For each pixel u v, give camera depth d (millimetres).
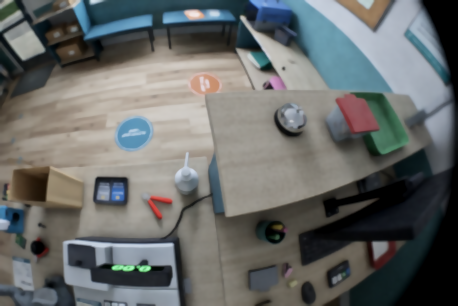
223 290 443
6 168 1480
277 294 409
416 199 157
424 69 298
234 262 489
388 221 167
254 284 430
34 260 466
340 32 836
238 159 339
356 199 394
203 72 1964
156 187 632
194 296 438
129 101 1809
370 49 629
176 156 1492
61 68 2255
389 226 148
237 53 2101
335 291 360
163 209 593
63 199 492
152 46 2142
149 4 1931
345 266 391
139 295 350
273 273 440
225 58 2085
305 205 557
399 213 164
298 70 1192
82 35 2139
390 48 480
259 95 415
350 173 300
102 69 2117
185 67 2020
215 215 574
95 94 1899
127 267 305
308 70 1196
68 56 2117
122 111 1750
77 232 549
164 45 2278
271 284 421
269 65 1814
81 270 348
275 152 341
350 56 816
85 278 337
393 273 371
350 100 300
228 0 1938
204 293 442
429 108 229
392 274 375
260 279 436
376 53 593
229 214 290
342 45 860
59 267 473
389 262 436
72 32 1814
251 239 523
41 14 1581
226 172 328
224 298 428
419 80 344
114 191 623
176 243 452
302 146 343
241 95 416
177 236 546
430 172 305
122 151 1536
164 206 598
